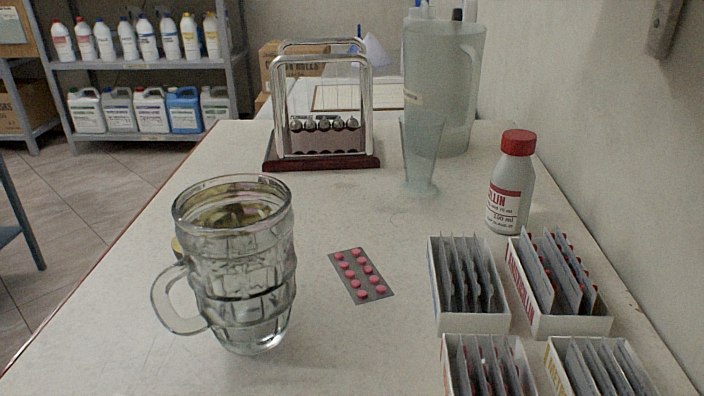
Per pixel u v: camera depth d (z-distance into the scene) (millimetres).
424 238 574
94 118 2971
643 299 488
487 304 436
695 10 412
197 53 2774
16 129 3047
